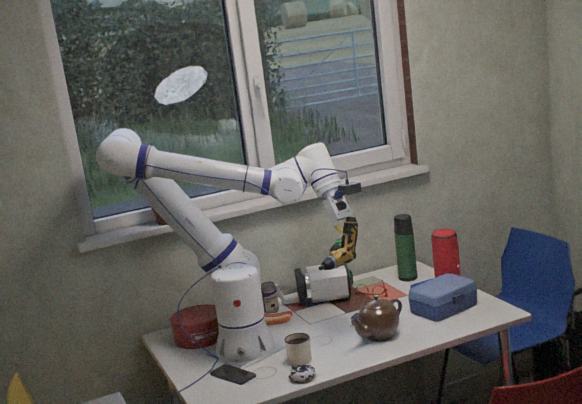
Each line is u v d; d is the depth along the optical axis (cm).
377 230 336.1
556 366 341.8
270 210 314.8
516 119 354.1
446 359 344.0
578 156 350.2
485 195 355.0
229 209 306.0
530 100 355.2
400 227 314.3
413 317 285.6
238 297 262.1
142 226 297.6
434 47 330.8
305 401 337.3
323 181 272.7
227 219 308.2
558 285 327.0
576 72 340.6
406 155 341.5
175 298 305.7
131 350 302.5
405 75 332.4
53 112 275.5
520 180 361.2
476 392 371.8
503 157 355.1
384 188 333.7
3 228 276.0
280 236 318.6
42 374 290.7
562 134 356.4
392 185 335.0
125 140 262.3
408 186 338.2
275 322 293.9
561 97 352.1
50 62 277.4
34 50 269.5
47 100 274.0
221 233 284.5
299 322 293.8
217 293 264.5
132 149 258.0
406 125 338.7
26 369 288.1
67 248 285.9
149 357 305.9
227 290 261.8
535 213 368.1
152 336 298.2
